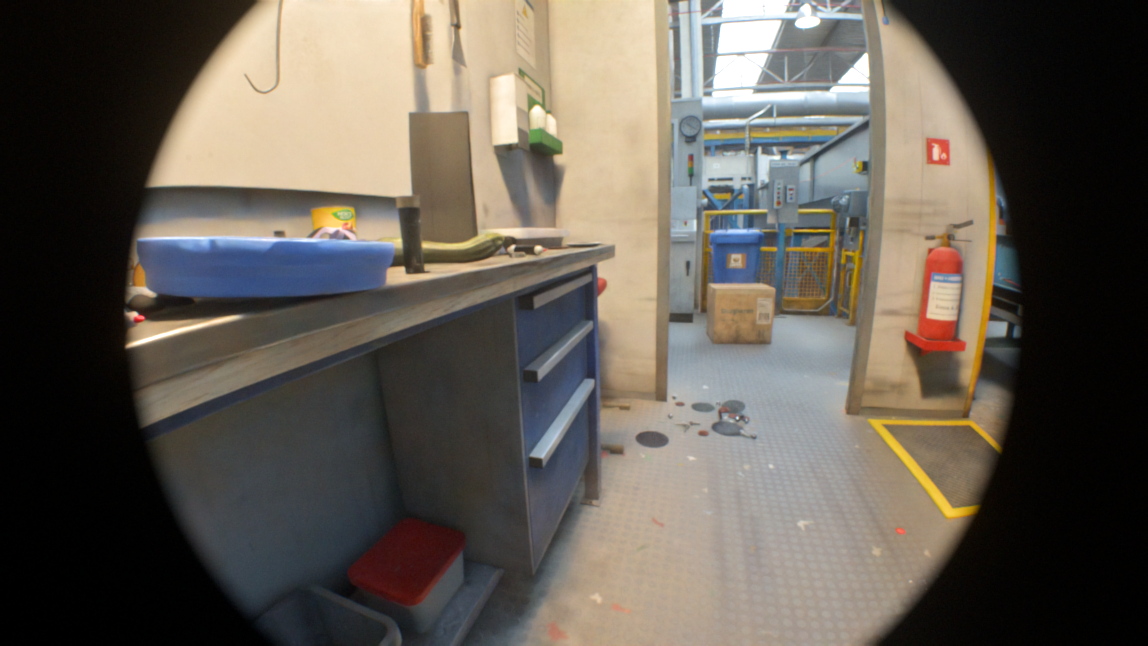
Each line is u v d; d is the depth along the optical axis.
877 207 1.611
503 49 1.418
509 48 1.465
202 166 0.492
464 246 0.514
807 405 1.970
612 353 2.131
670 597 0.933
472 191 0.741
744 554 1.053
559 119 1.945
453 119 0.688
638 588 0.967
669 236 1.910
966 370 1.619
